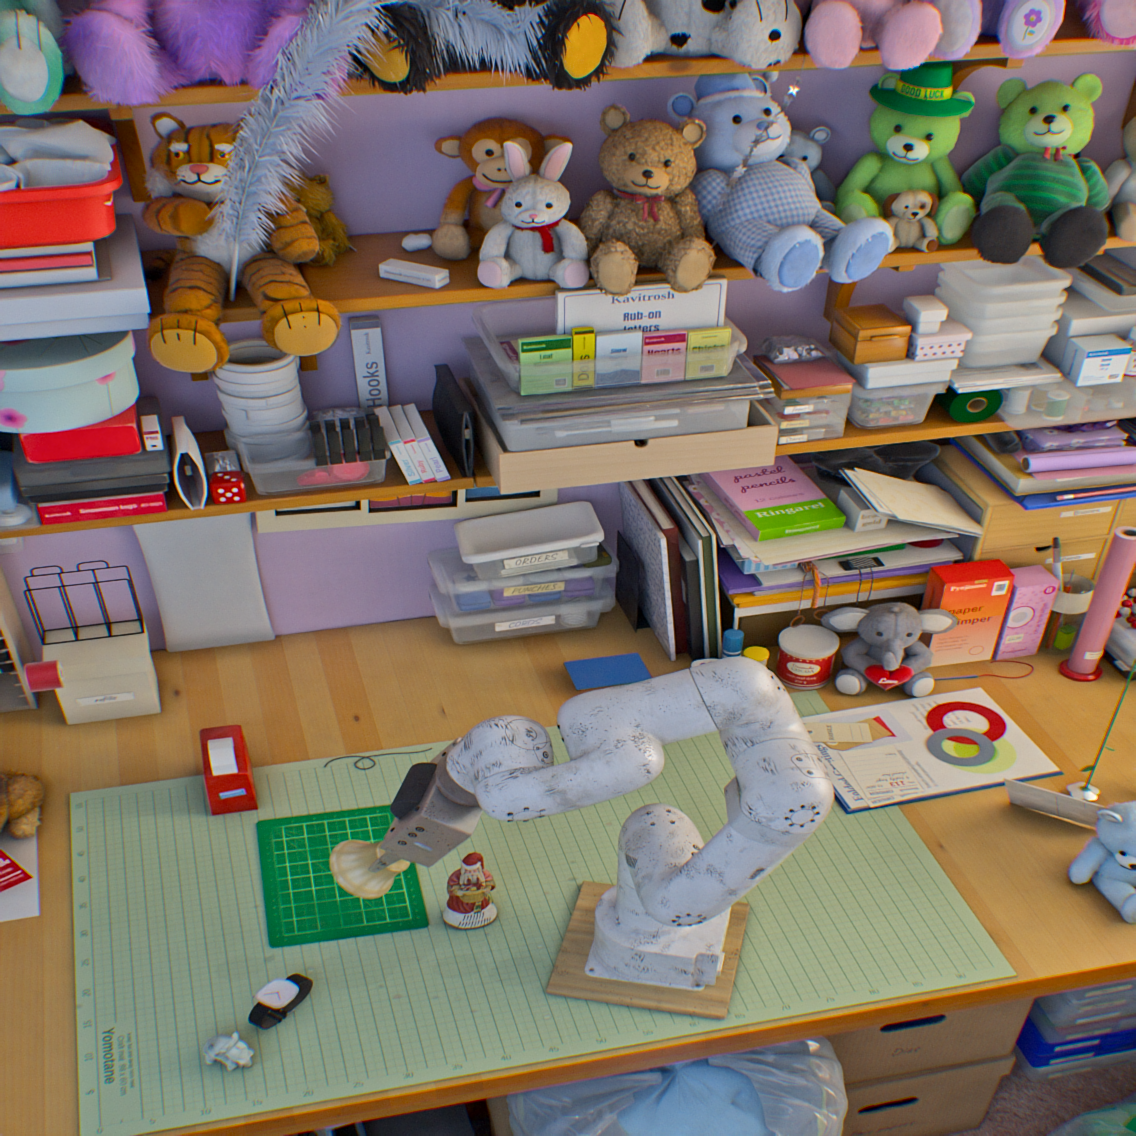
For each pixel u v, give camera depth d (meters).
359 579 2.272
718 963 1.715
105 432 1.739
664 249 1.727
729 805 1.463
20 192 1.466
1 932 1.797
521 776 1.416
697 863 1.468
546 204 1.657
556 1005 1.706
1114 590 2.098
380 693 2.189
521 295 1.735
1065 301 2.034
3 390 1.666
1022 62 1.694
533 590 2.223
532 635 2.312
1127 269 1.967
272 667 2.241
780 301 2.079
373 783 2.021
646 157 1.641
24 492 1.774
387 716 2.145
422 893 1.851
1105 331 2.011
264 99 1.426
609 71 1.565
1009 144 1.827
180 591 2.181
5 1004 1.706
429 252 1.810
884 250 1.702
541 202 1.656
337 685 2.205
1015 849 1.925
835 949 1.778
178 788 2.010
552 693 2.191
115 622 2.122
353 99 1.740
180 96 1.484
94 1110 1.585
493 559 2.115
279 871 1.878
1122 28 1.620
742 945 1.783
